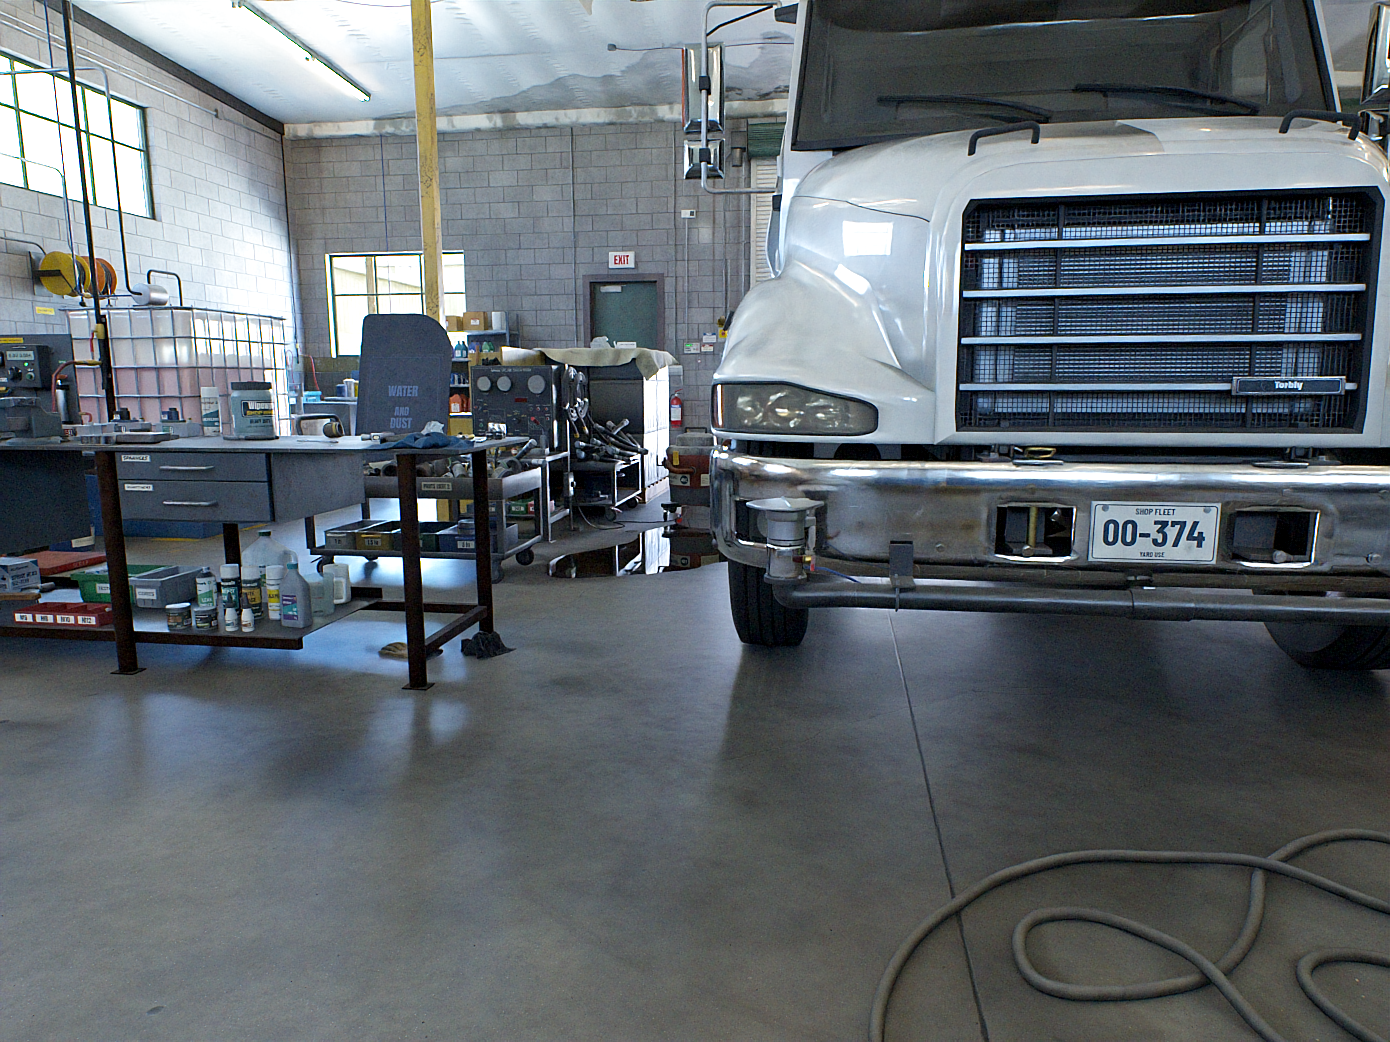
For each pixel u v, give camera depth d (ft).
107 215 30.220
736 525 8.565
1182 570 7.529
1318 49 11.105
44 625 11.007
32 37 27.275
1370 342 7.233
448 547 15.512
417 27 19.677
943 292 7.693
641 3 28.260
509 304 39.867
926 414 7.892
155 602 11.825
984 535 7.725
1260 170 7.218
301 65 33.130
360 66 33.162
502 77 34.075
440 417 16.760
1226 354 7.659
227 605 10.690
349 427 27.596
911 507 7.793
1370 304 7.217
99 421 20.087
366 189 40.013
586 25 29.791
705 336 38.755
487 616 12.039
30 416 10.456
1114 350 7.679
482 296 39.997
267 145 38.569
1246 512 7.689
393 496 15.206
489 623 12.069
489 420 20.195
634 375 25.086
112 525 10.373
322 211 40.496
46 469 12.004
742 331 9.782
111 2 28.414
